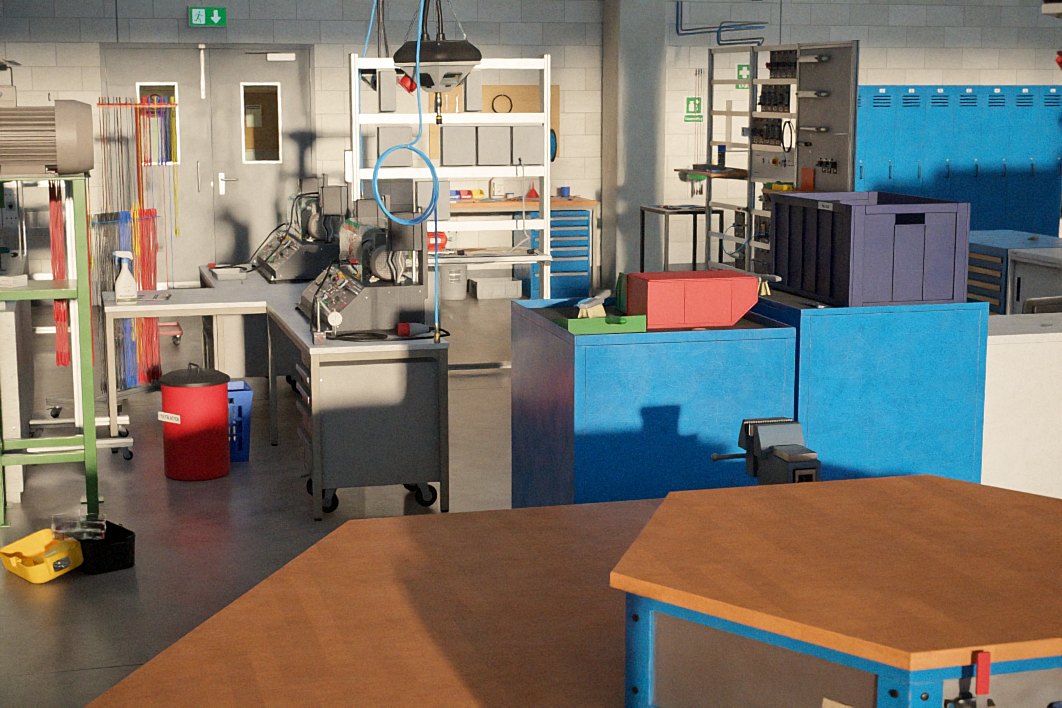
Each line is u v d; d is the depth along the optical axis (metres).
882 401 5.052
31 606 5.927
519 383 5.311
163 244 14.218
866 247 5.011
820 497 2.981
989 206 15.729
